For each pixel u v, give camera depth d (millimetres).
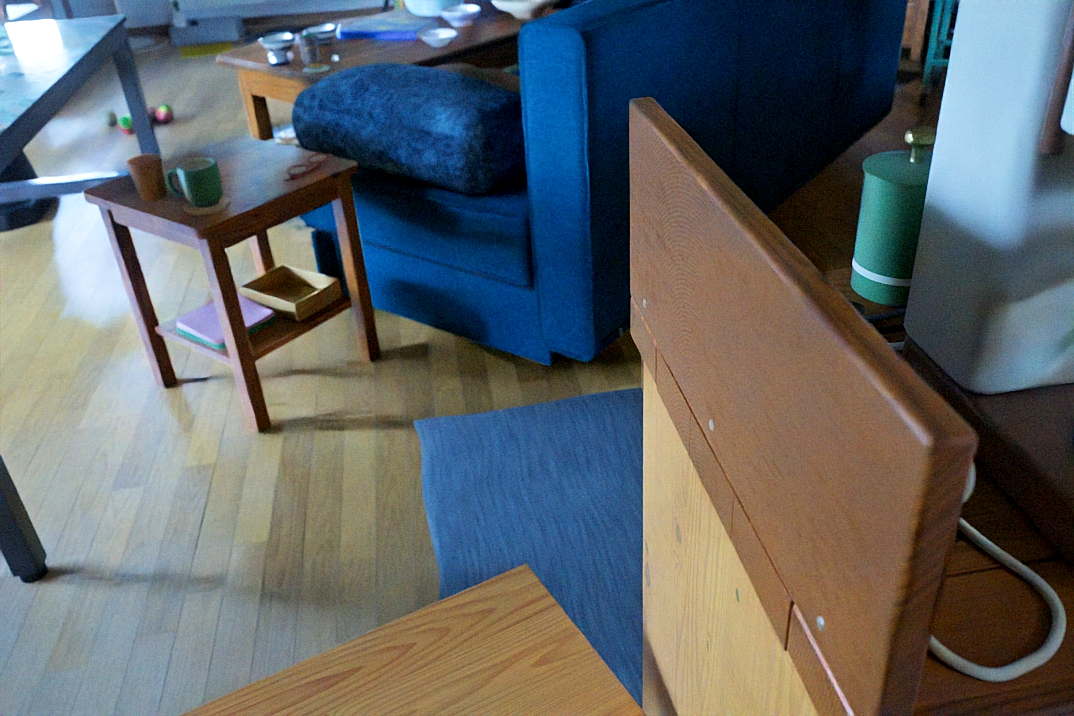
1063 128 455
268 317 2182
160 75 5073
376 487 1928
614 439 2018
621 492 1865
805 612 468
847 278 796
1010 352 549
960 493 338
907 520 347
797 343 432
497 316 2254
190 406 2227
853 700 421
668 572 828
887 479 359
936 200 571
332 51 3384
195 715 888
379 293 2489
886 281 738
